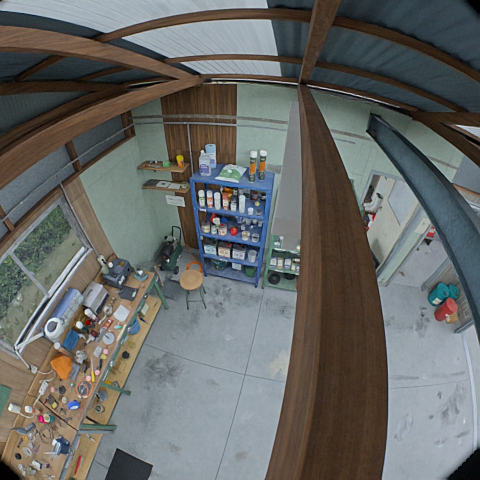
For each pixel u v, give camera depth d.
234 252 3.035
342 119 1.884
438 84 0.794
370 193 5.517
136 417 1.923
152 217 3.461
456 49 0.375
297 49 1.029
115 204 2.508
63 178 1.727
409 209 2.481
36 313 1.499
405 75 0.899
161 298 2.879
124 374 2.167
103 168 2.168
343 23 0.530
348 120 1.871
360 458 0.072
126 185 2.651
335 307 0.154
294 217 0.390
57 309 1.693
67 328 1.836
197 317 3.029
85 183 1.951
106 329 1.946
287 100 1.919
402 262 2.861
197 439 1.802
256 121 2.152
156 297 3.244
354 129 1.911
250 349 2.686
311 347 0.144
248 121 2.173
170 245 3.414
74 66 1.124
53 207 1.622
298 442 0.094
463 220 0.641
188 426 1.916
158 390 2.223
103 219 2.336
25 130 1.139
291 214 0.396
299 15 0.556
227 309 3.135
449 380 1.872
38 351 1.428
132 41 0.904
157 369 2.430
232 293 3.338
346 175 0.308
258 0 0.535
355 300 0.157
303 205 0.379
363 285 0.167
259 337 2.812
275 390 2.265
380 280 3.248
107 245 2.475
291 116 0.933
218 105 2.120
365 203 3.976
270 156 2.389
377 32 0.506
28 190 1.359
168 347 2.671
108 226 2.445
